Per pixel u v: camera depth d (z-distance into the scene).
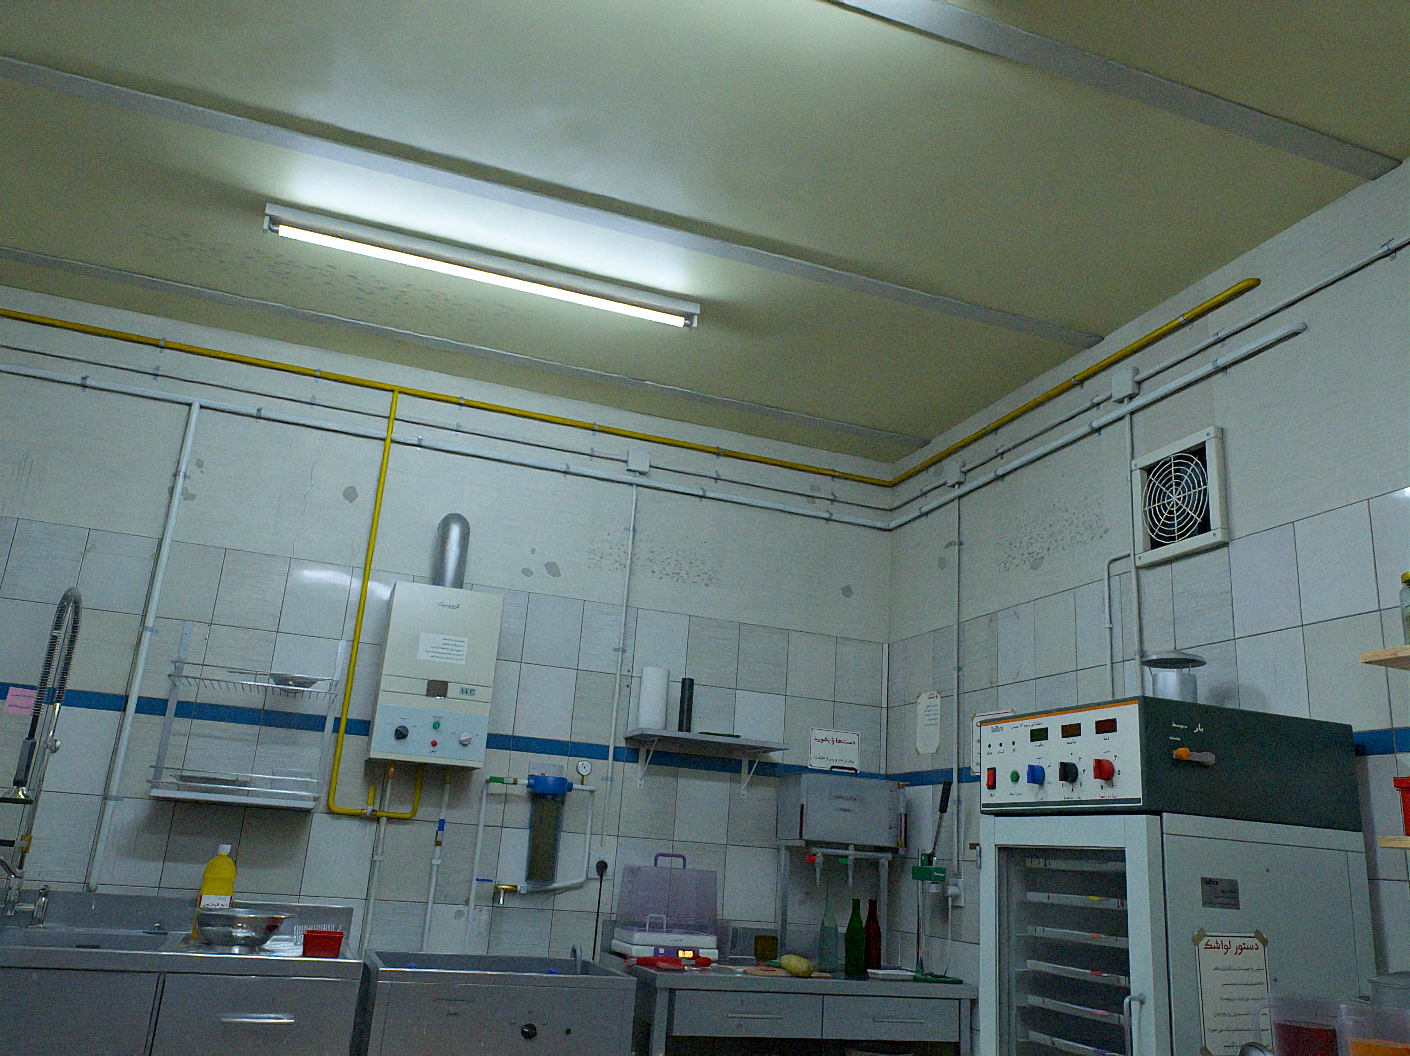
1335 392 2.592
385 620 3.765
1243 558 2.771
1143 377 3.204
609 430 4.183
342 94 2.565
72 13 2.369
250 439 3.762
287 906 3.439
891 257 3.075
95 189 3.028
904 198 2.802
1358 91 2.321
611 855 3.817
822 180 2.754
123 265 3.433
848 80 2.399
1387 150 2.495
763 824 4.038
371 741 3.460
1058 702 3.356
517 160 2.763
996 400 3.938
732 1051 3.801
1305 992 2.154
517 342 3.760
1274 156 2.543
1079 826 2.304
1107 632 3.180
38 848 3.271
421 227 3.097
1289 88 2.327
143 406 3.672
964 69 2.341
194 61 2.490
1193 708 2.232
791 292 3.301
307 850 3.512
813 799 3.815
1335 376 2.600
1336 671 2.470
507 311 3.547
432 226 3.088
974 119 2.493
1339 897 2.238
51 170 2.954
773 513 4.365
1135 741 2.190
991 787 2.605
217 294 3.554
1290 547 2.642
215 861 3.284
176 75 2.542
